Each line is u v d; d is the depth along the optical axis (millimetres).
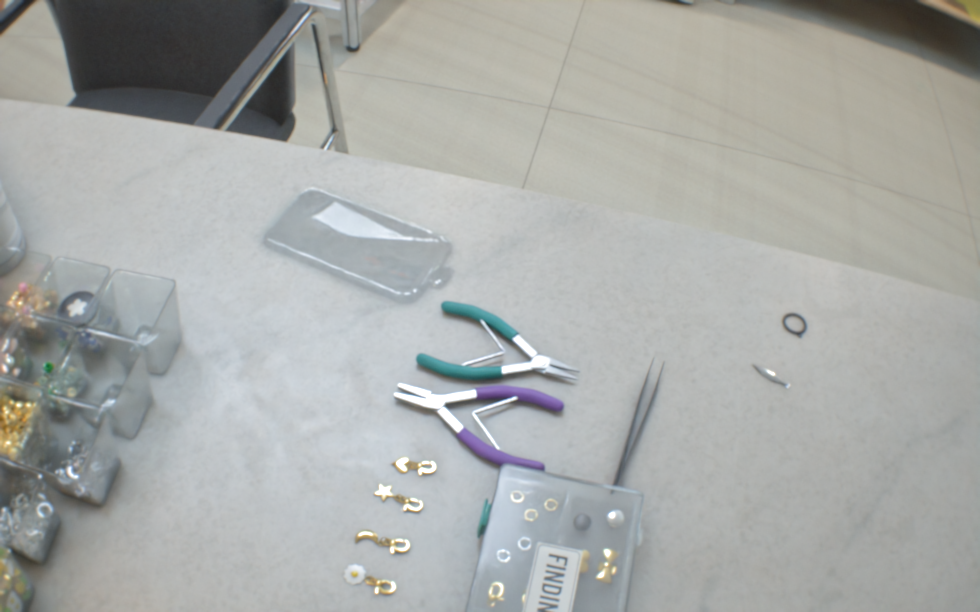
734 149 1967
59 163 764
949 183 1939
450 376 610
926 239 1793
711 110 2066
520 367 611
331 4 2102
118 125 801
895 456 569
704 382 614
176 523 529
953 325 654
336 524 535
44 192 736
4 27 1123
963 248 1781
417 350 628
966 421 588
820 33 2378
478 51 2200
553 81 2118
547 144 1950
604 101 2069
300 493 548
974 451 569
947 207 1875
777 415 595
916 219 1837
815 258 701
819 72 2225
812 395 607
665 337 641
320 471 560
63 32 1241
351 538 529
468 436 570
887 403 601
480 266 684
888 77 2248
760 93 2131
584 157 1923
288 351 624
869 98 2161
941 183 1935
